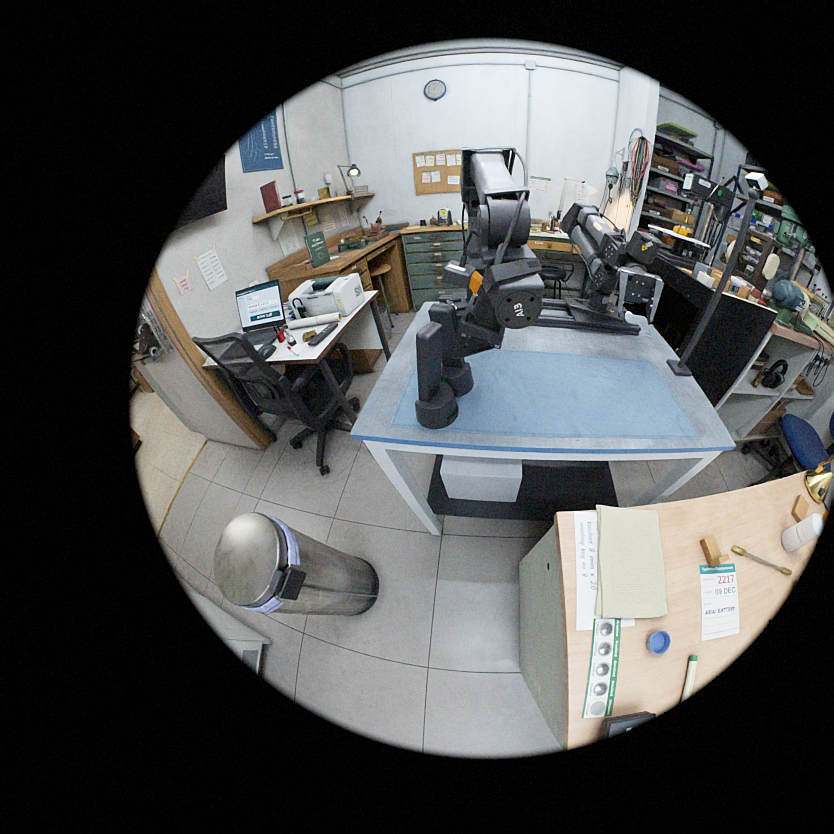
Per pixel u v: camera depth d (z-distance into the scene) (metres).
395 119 1.481
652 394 0.514
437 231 2.030
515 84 1.247
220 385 0.967
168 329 0.603
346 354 1.155
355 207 2.017
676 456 0.449
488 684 0.605
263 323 0.980
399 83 1.190
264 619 0.646
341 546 0.978
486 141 1.697
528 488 0.996
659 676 0.199
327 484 1.206
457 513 0.919
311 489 1.175
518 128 1.587
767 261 0.618
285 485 1.172
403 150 1.732
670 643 0.236
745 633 0.198
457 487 0.876
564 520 0.415
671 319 1.308
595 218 0.597
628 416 0.468
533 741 0.408
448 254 2.182
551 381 0.541
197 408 1.030
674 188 1.587
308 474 1.239
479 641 0.733
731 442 0.408
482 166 0.292
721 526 0.365
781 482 0.404
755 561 0.292
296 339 0.923
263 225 1.069
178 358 0.721
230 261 0.904
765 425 1.126
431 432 0.443
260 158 0.804
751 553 0.307
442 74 1.161
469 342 0.428
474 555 0.995
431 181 1.982
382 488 1.216
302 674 0.515
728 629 0.218
